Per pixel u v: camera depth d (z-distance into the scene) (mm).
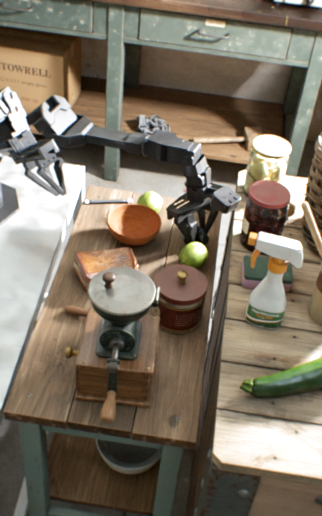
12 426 2026
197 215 1603
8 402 1164
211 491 1077
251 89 3269
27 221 1707
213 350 1589
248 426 1072
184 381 1231
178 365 1258
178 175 3083
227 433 1059
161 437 1141
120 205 1605
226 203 1369
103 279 1062
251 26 2462
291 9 2441
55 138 1445
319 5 2433
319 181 1312
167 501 1322
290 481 1033
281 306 1195
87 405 1174
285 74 3197
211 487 1070
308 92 2603
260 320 1218
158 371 1243
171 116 3080
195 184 1407
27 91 2916
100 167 3077
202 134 2986
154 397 1199
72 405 1172
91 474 1493
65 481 1475
